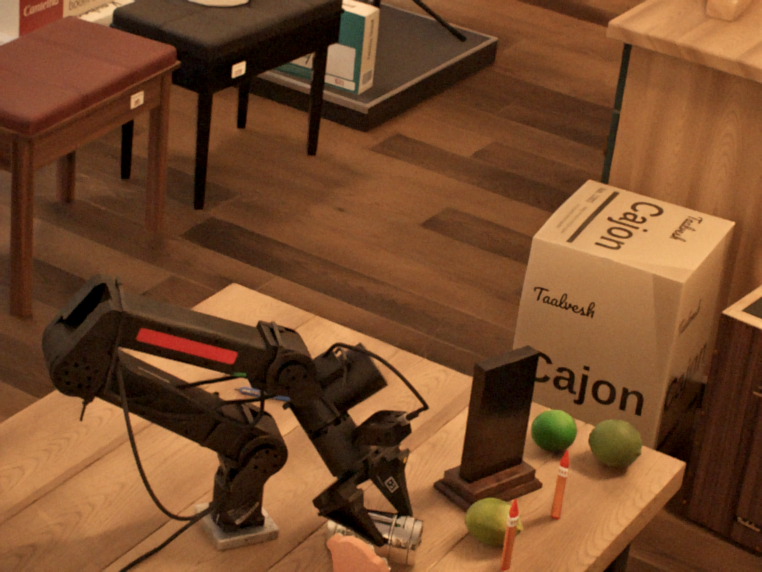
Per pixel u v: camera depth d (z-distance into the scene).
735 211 3.992
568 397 3.869
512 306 4.600
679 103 3.973
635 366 3.769
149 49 4.496
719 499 3.784
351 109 5.432
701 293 3.810
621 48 6.266
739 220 3.995
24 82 4.249
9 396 4.018
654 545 3.773
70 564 2.221
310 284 4.595
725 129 3.938
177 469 2.416
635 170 4.085
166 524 2.310
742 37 3.958
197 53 4.669
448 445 2.530
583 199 3.937
